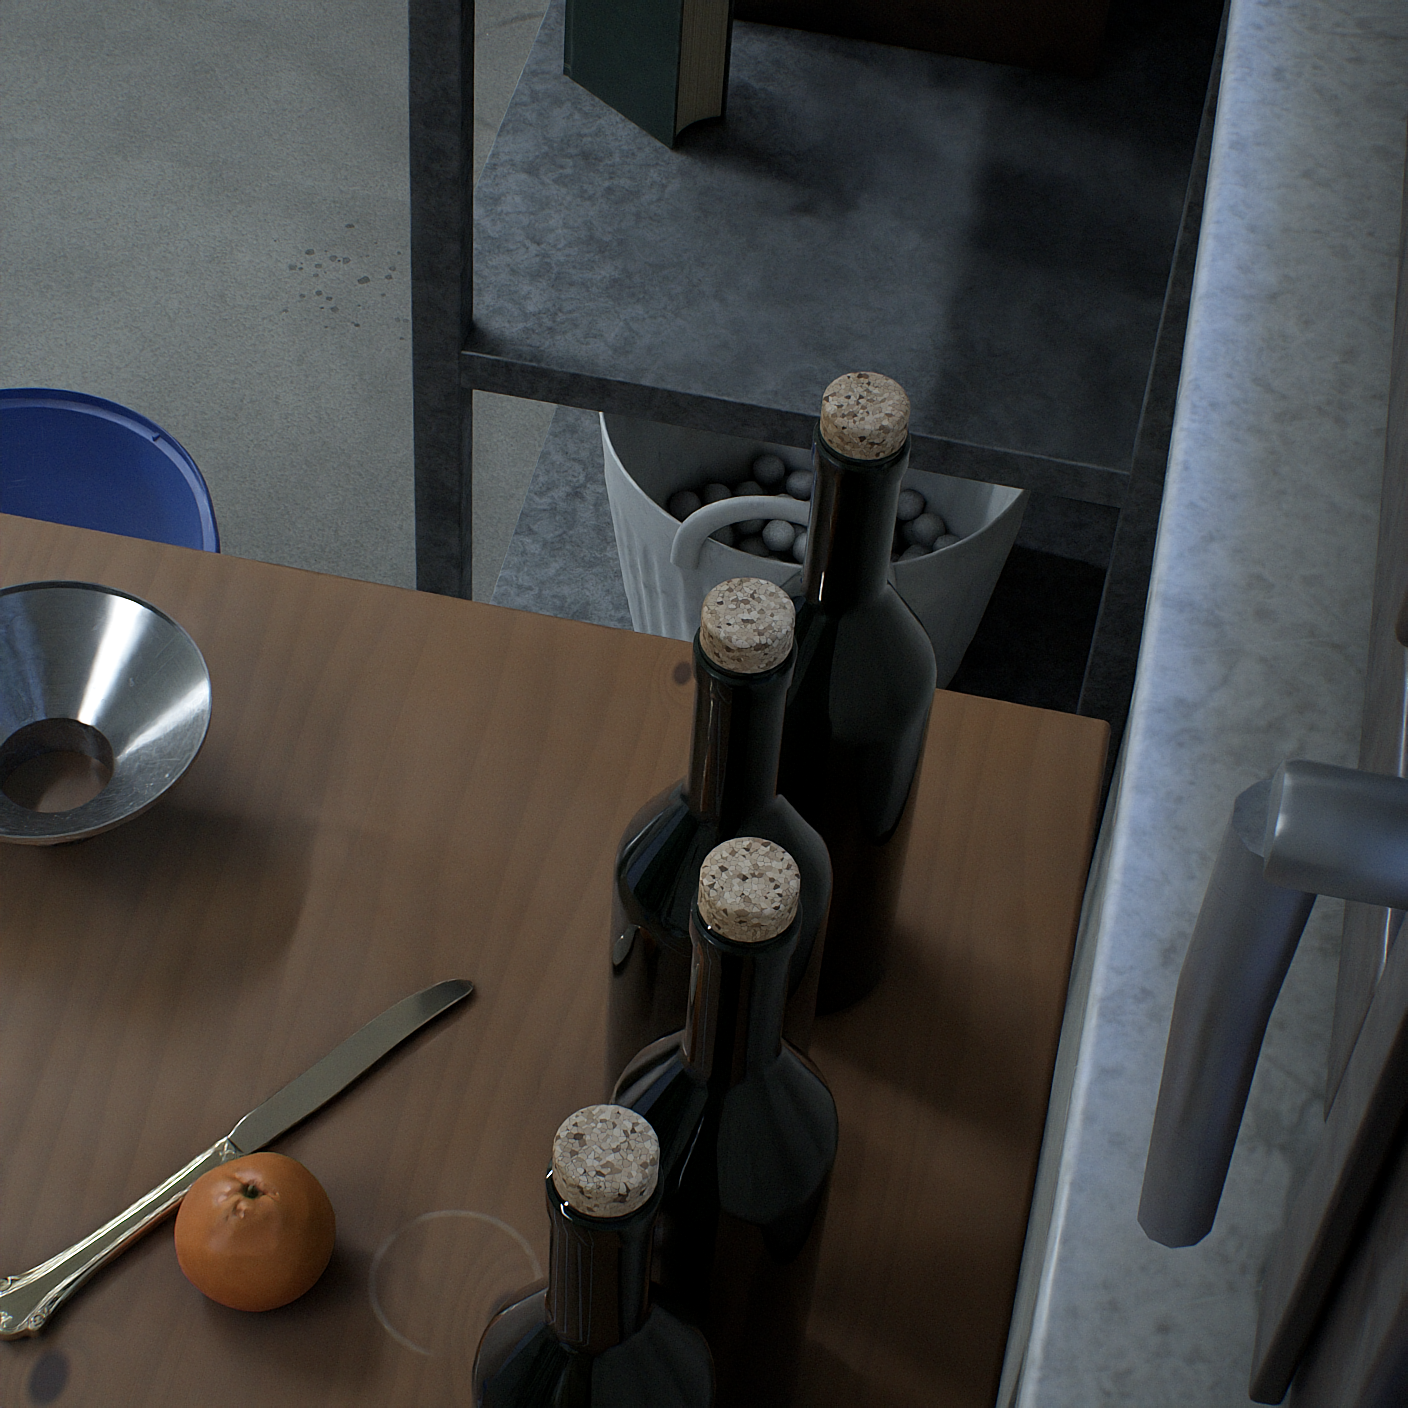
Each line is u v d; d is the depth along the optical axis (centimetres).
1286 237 94.5
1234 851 50.7
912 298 190.5
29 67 286.7
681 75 195.1
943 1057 125.7
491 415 260.0
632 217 194.0
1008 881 131.4
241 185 277.0
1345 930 75.3
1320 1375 63.8
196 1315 116.6
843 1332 117.6
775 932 92.9
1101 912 78.6
